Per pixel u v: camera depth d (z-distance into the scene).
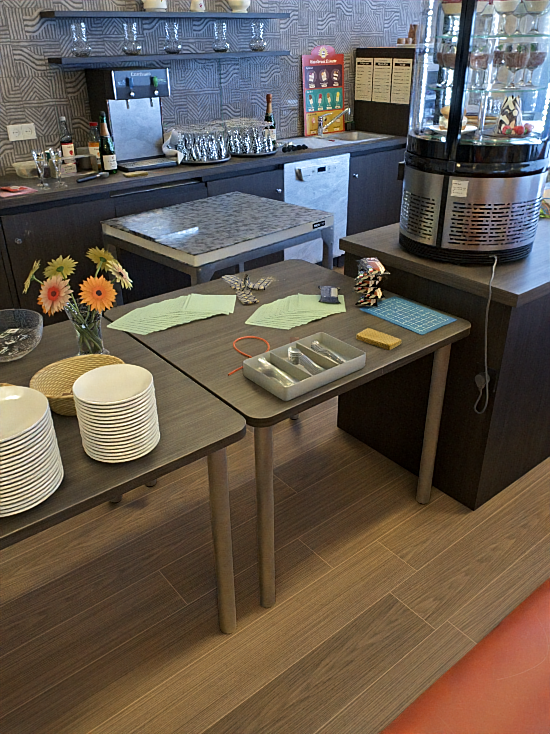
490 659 0.652
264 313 2.076
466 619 1.879
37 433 1.189
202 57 3.764
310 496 2.388
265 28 4.184
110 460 1.334
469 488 2.283
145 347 1.870
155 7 3.517
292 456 2.617
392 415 2.492
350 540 2.178
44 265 3.213
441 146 1.957
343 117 4.842
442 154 1.965
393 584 2.002
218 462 1.533
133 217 3.064
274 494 2.402
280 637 1.831
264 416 1.523
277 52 4.082
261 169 3.916
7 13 3.211
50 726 1.603
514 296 1.876
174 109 3.986
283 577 2.034
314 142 4.410
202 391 1.634
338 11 4.507
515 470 2.412
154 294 3.700
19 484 1.184
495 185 1.948
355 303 2.118
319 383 1.634
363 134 4.800
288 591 1.982
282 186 4.013
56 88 3.494
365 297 2.102
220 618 1.818
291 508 2.329
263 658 1.770
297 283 2.335
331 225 3.083
